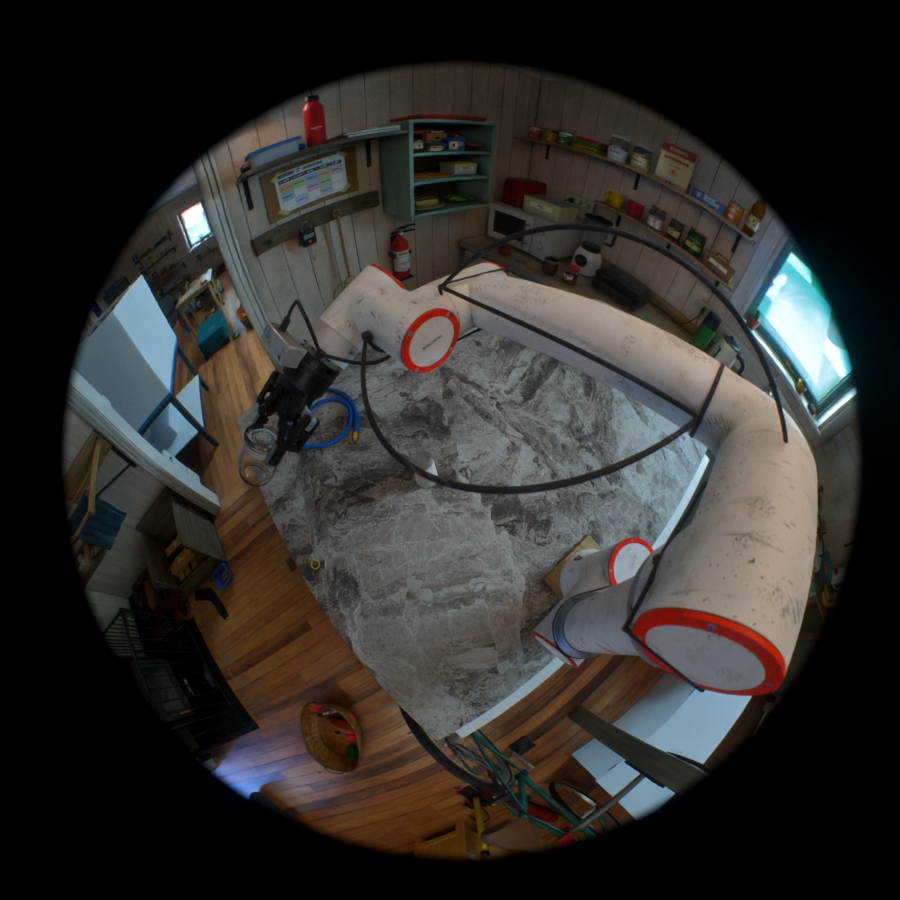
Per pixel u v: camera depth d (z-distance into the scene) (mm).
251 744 783
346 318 333
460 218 1267
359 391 878
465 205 988
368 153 643
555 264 1154
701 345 945
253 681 1068
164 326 1146
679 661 109
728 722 424
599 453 814
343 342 346
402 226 1086
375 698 1153
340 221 898
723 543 98
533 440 823
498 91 480
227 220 507
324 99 280
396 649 575
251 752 740
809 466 80
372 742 1003
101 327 410
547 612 624
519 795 487
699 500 1149
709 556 101
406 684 536
